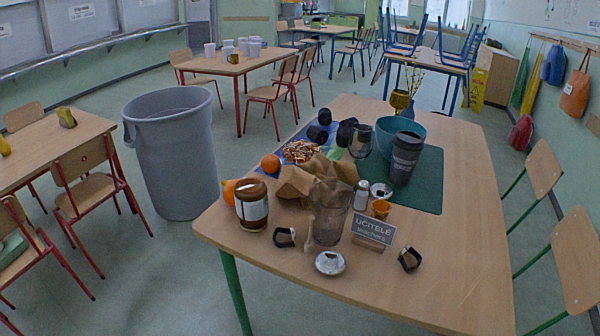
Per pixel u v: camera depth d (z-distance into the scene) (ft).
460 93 14.065
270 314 3.895
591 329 2.981
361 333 3.633
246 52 8.983
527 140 8.203
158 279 4.237
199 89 5.486
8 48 8.498
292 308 4.000
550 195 6.229
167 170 4.750
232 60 7.938
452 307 1.615
